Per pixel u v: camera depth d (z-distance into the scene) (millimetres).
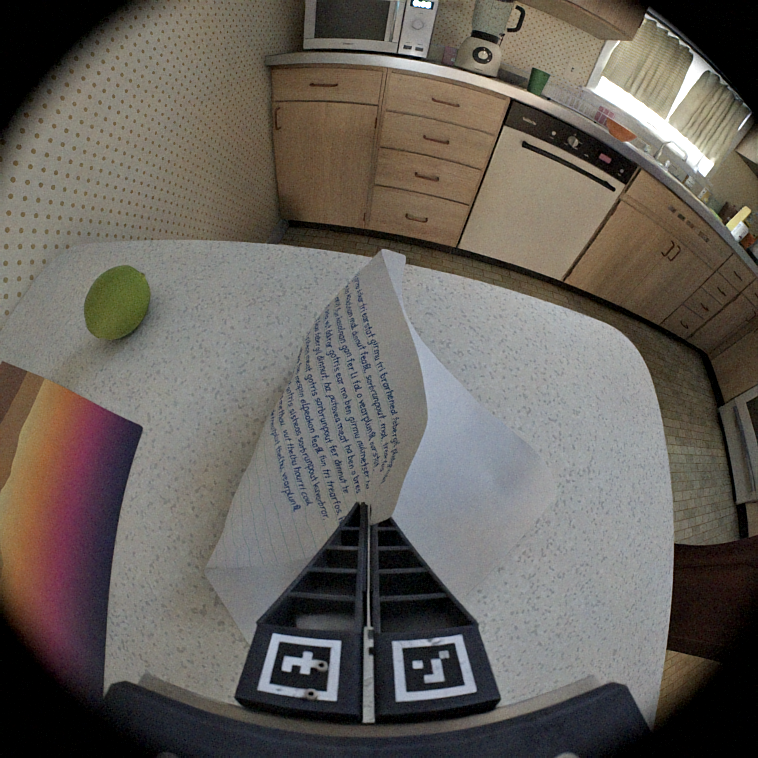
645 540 176
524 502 136
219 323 227
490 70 631
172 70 309
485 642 137
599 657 123
